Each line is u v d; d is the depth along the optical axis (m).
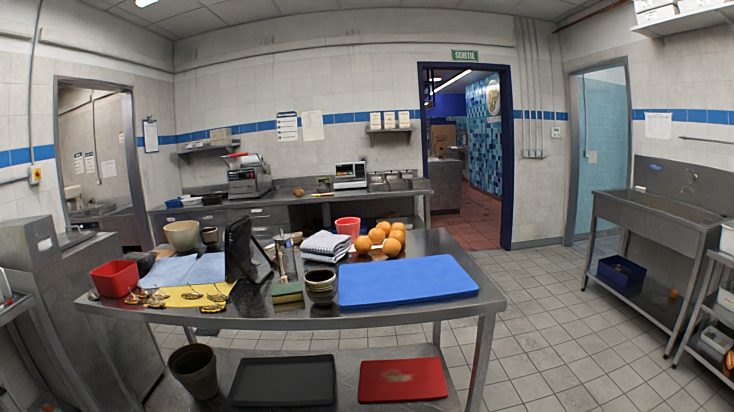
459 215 4.982
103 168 2.899
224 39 2.691
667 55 1.398
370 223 2.941
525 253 3.207
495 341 1.833
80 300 0.746
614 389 1.149
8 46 0.665
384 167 3.073
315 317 0.759
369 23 2.739
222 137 2.748
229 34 2.683
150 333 1.468
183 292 0.882
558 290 2.331
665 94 1.535
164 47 2.485
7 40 0.642
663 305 1.445
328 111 2.926
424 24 2.758
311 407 1.137
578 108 2.885
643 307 1.507
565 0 2.135
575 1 2.102
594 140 3.086
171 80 2.711
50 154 1.205
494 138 5.736
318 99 2.895
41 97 1.054
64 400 0.877
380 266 1.024
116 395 1.010
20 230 0.656
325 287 0.788
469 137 7.184
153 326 2.047
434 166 4.850
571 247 3.194
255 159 2.816
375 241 1.257
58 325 0.772
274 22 2.687
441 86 6.929
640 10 1.326
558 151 3.102
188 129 2.884
